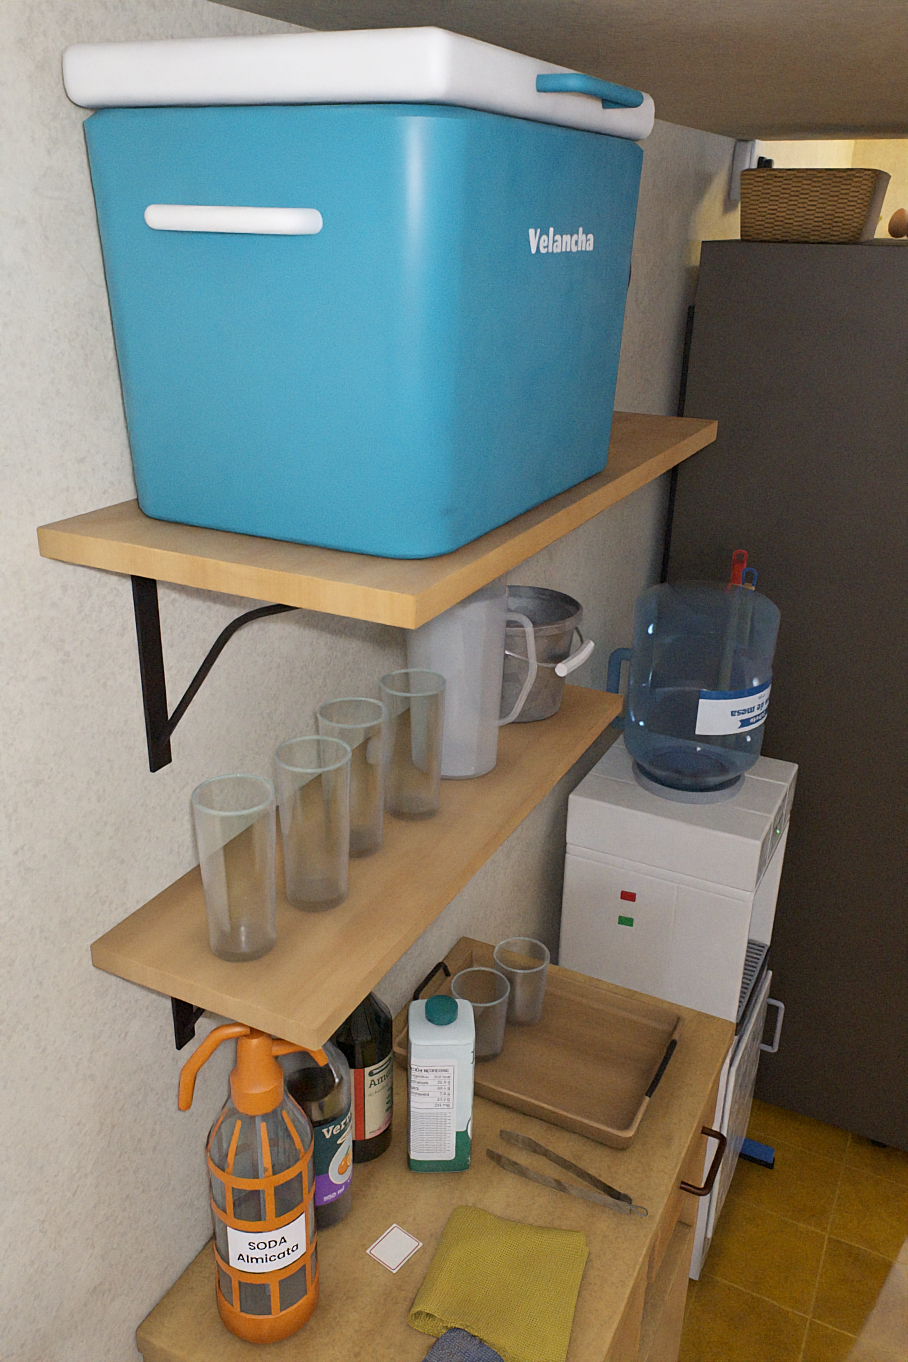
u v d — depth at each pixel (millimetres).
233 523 763
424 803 1140
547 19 866
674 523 2120
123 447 838
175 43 655
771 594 2083
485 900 1743
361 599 672
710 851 1771
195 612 953
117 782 905
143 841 950
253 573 702
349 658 1207
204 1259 1153
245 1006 850
